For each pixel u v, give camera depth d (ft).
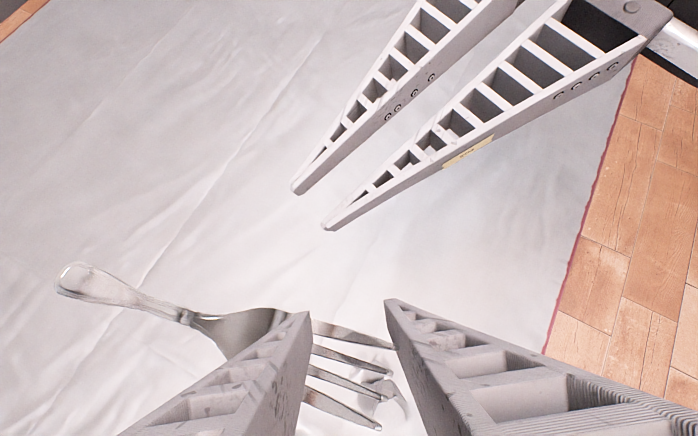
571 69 0.395
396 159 0.395
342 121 0.422
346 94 1.559
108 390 1.142
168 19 1.725
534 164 1.430
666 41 0.374
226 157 1.448
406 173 0.389
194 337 1.196
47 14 1.741
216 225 1.343
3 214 1.363
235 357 0.214
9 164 1.441
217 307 1.234
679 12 0.362
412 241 1.316
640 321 1.213
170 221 1.349
